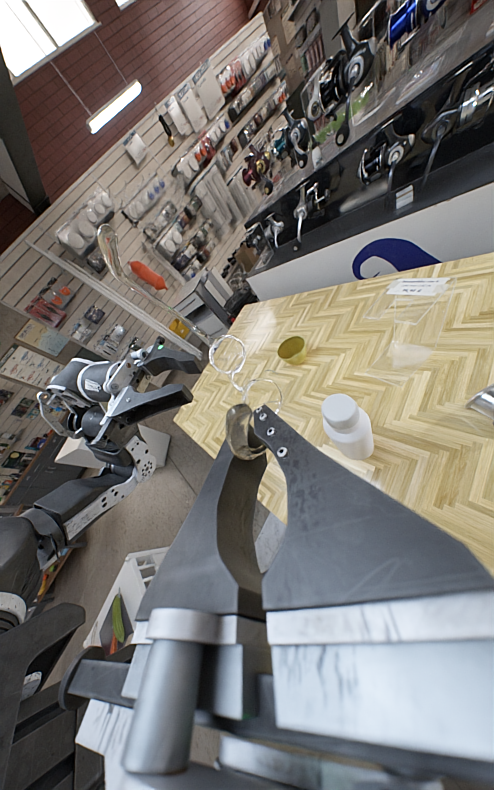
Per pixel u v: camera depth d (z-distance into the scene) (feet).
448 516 0.884
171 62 11.288
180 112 7.560
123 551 5.750
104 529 7.092
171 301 9.561
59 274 6.596
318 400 1.639
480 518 0.823
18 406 9.923
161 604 0.166
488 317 1.152
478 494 0.858
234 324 3.423
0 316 9.203
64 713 0.409
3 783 0.286
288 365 2.072
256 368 2.399
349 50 1.560
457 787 1.467
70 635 0.528
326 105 1.881
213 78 7.683
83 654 0.204
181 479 5.688
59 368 11.212
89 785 0.349
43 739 0.369
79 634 5.179
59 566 6.913
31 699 0.403
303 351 1.772
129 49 9.939
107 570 5.788
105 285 7.157
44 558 0.731
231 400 2.402
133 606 2.694
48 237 6.201
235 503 0.244
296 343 1.979
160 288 7.988
